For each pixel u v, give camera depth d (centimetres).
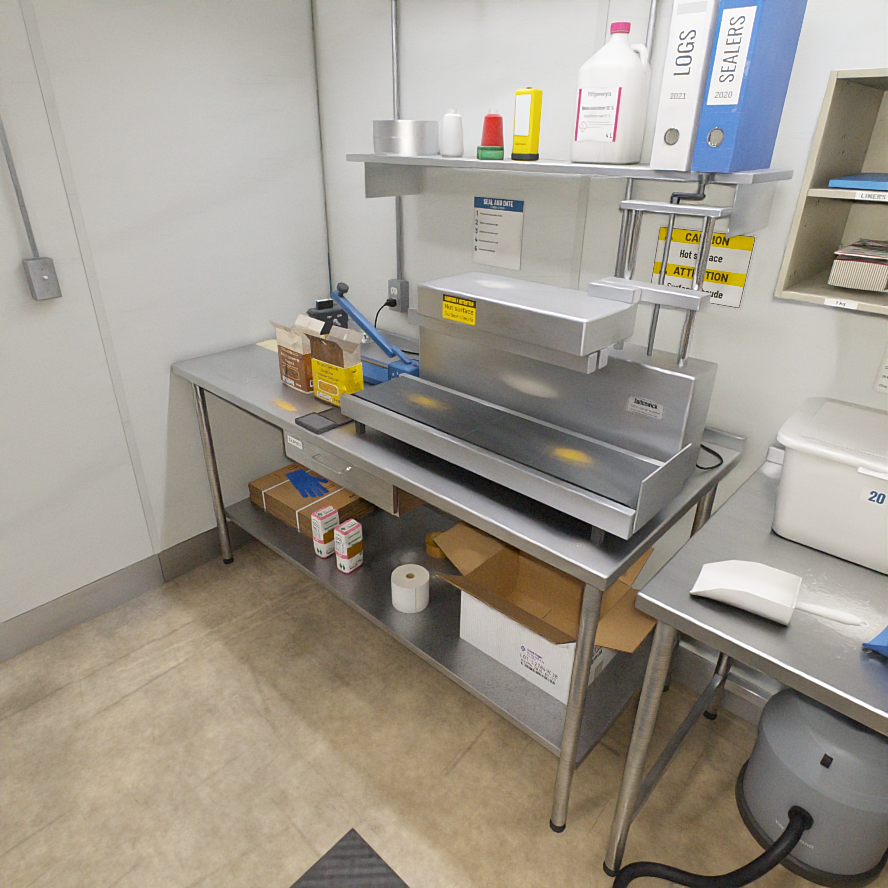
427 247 223.8
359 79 219.7
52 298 191.9
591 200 175.9
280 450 276.5
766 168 139.6
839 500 121.0
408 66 203.6
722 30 114.7
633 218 136.4
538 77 174.6
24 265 182.2
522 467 138.1
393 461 160.5
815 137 102.4
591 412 153.9
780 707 154.6
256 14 210.4
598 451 145.1
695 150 124.5
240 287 237.5
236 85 212.8
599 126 144.9
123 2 181.6
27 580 212.9
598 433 154.6
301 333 204.5
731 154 120.4
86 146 186.0
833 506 122.2
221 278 230.7
